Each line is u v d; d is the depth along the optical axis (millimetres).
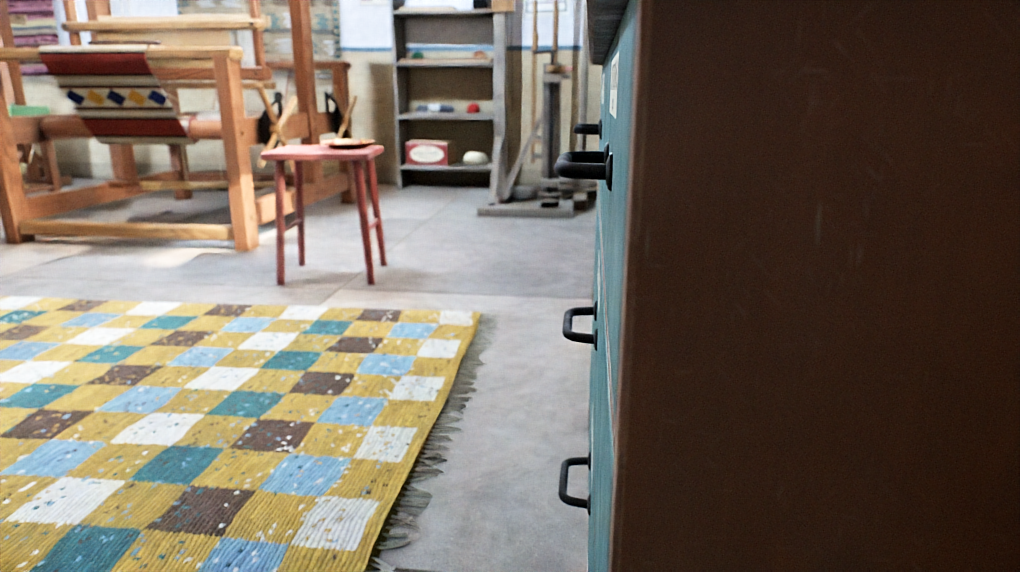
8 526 1004
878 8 208
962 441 244
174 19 3142
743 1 212
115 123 2850
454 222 3372
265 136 2822
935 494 251
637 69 225
